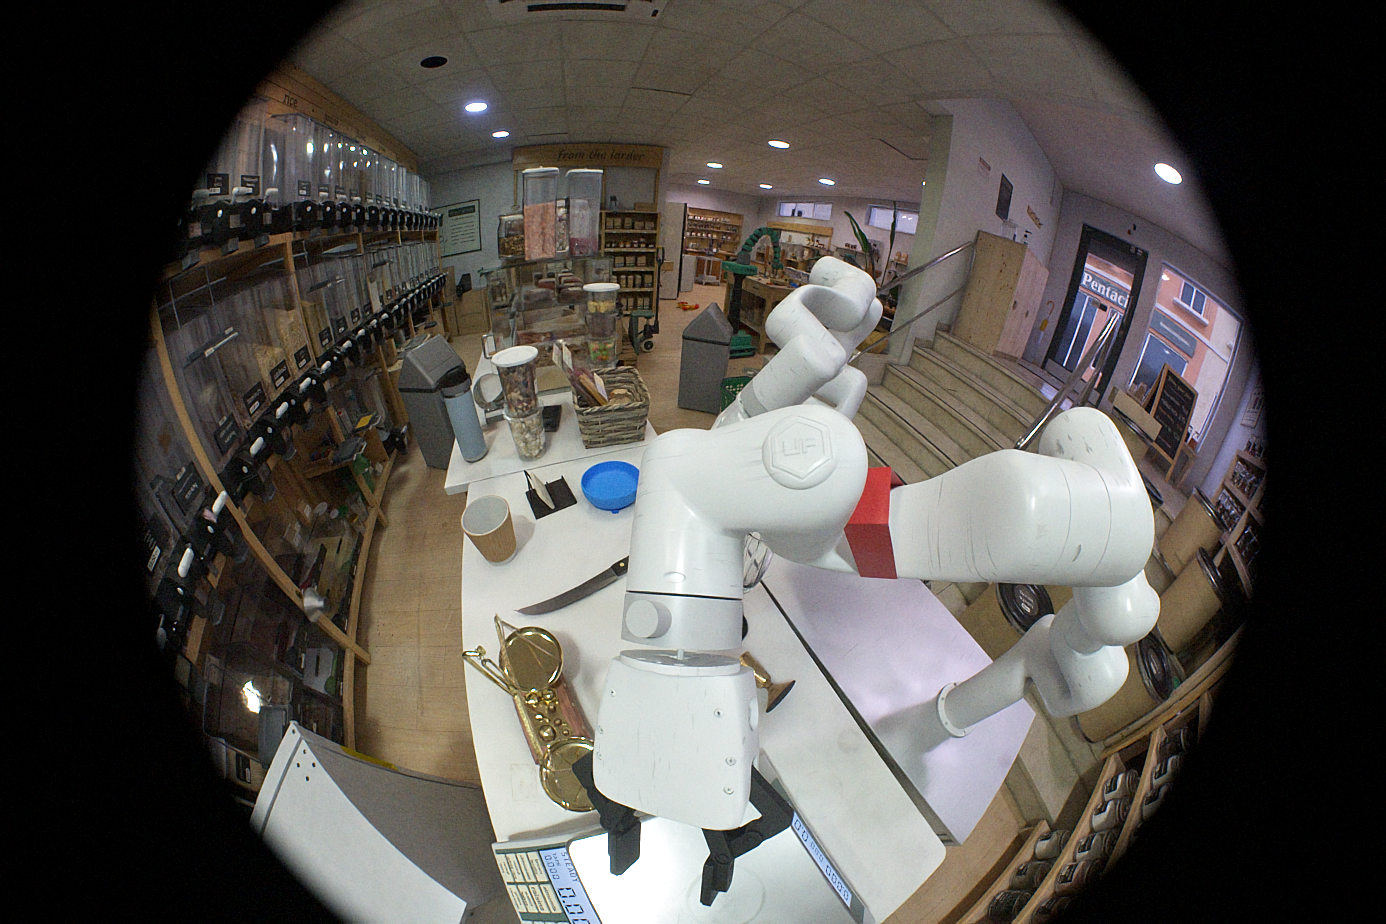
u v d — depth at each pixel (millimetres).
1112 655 144
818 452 156
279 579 470
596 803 145
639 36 1038
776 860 182
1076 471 118
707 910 136
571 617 525
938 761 367
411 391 1542
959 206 1615
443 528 1548
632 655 173
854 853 233
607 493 770
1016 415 1534
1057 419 168
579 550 641
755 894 150
